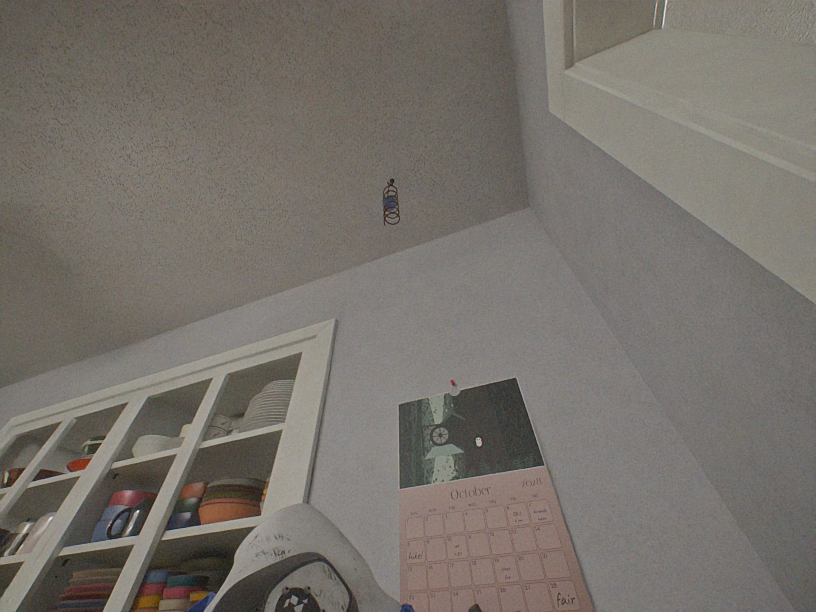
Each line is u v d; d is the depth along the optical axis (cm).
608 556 47.7
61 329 148.5
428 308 97.7
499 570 50.5
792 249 24.5
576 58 52.2
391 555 57.8
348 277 125.9
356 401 83.8
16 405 156.8
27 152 96.4
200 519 83.3
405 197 109.9
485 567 51.4
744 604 40.5
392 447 71.6
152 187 104.8
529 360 73.8
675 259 41.9
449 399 73.7
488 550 52.7
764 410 34.4
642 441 55.7
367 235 119.6
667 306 46.8
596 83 45.3
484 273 99.1
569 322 76.7
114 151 97.0
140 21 77.3
